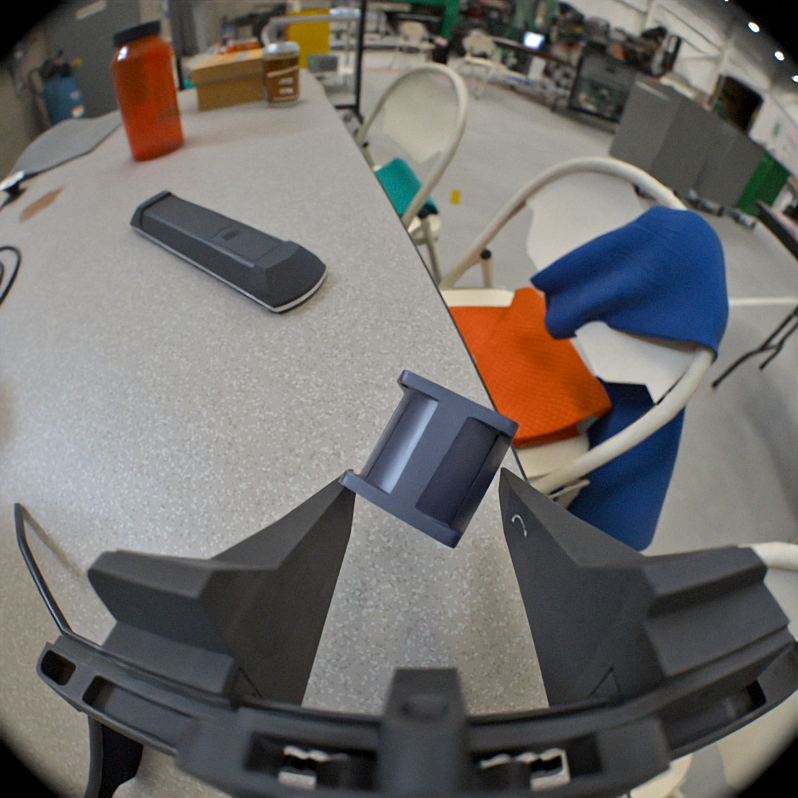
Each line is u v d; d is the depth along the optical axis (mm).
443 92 647
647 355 378
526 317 621
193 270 259
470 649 145
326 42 3006
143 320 228
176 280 252
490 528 177
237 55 514
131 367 207
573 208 490
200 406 198
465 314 660
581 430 537
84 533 149
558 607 73
